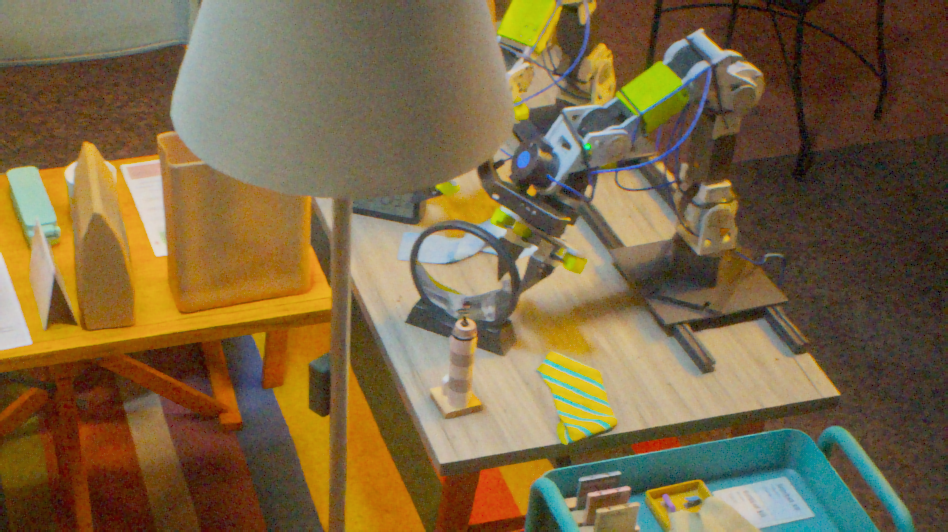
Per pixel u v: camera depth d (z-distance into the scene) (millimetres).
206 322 2458
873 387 3563
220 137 1516
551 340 2465
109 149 4248
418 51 1453
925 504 3294
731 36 4556
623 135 2258
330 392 1866
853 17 4805
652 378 2401
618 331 2482
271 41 1450
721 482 2315
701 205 2405
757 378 2402
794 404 2366
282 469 3356
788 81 4528
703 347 2421
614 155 2274
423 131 1485
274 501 3287
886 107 4430
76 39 3175
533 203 2275
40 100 4426
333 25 1428
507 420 2330
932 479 3349
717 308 2466
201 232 2381
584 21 2622
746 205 4079
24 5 3121
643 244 2603
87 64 4573
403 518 3254
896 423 3476
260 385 3553
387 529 3231
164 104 4417
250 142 1496
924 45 4684
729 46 4577
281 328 2488
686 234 2491
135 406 3498
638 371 2412
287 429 3447
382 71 1449
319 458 3382
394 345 2453
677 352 2446
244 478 3336
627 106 2273
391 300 2535
